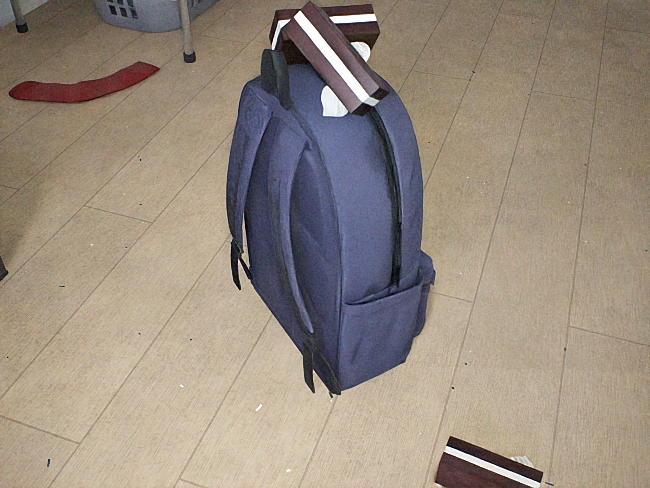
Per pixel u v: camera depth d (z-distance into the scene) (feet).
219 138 4.909
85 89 5.352
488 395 3.237
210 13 6.569
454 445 2.836
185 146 4.829
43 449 3.009
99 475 2.917
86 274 3.845
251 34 6.220
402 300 2.890
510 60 5.853
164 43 6.072
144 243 4.046
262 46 6.035
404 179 2.612
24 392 3.238
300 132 2.503
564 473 2.933
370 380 3.300
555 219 4.233
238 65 5.761
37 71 5.664
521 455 2.998
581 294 3.744
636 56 5.921
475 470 2.749
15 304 3.668
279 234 2.688
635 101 5.335
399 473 2.930
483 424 3.116
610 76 5.644
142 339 3.488
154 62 5.795
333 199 2.489
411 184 2.657
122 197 4.381
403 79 5.588
